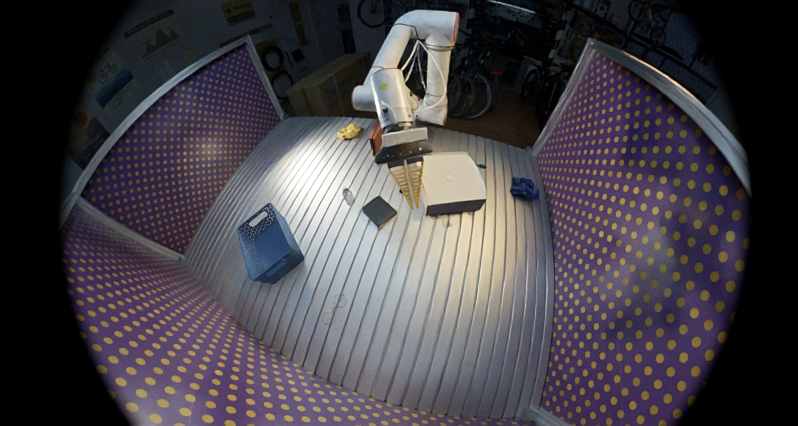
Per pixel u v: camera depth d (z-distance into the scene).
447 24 0.422
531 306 0.522
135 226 0.325
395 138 0.343
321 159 0.913
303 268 0.616
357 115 2.449
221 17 1.001
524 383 0.384
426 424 0.302
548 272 0.579
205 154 0.679
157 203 0.441
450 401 0.390
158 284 0.278
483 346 0.472
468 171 0.741
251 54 0.696
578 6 1.082
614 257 0.310
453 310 0.541
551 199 0.713
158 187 0.436
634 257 0.243
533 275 0.580
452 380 0.421
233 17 1.157
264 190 0.820
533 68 2.486
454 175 0.730
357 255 0.644
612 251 0.323
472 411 0.357
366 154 0.909
